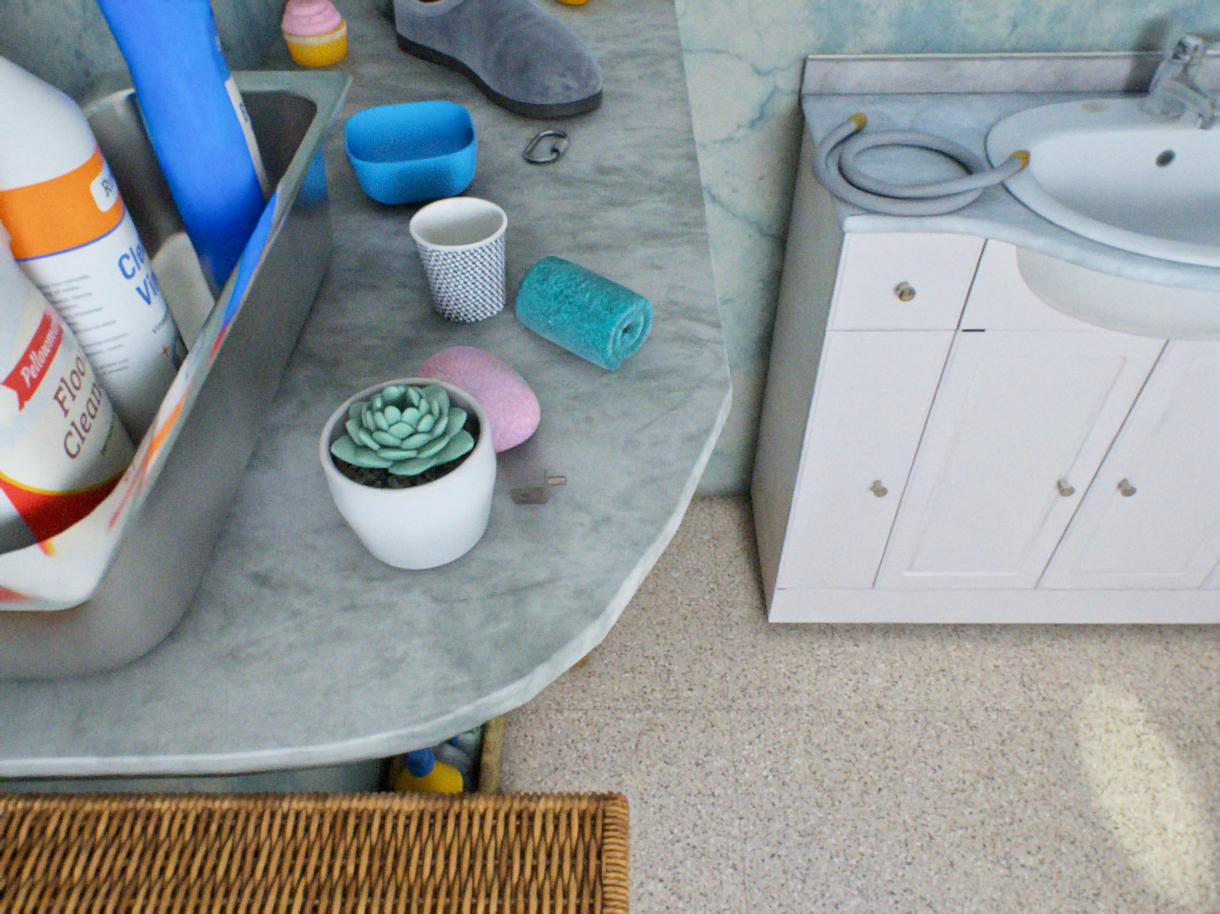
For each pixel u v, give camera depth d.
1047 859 1.383
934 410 1.283
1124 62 1.247
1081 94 1.272
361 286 0.638
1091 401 1.268
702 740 1.522
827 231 1.175
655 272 0.647
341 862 0.369
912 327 1.180
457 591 0.452
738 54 1.261
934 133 1.195
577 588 0.453
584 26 0.973
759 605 1.714
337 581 0.457
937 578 1.557
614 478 0.506
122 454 0.413
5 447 0.338
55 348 0.366
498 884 0.363
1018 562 1.530
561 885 0.363
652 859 1.387
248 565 0.465
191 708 0.408
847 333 1.188
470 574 0.460
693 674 1.611
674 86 0.866
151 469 0.360
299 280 0.572
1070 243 1.008
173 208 0.658
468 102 0.844
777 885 1.359
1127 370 1.227
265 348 0.517
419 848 0.373
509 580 0.457
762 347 1.626
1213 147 1.192
